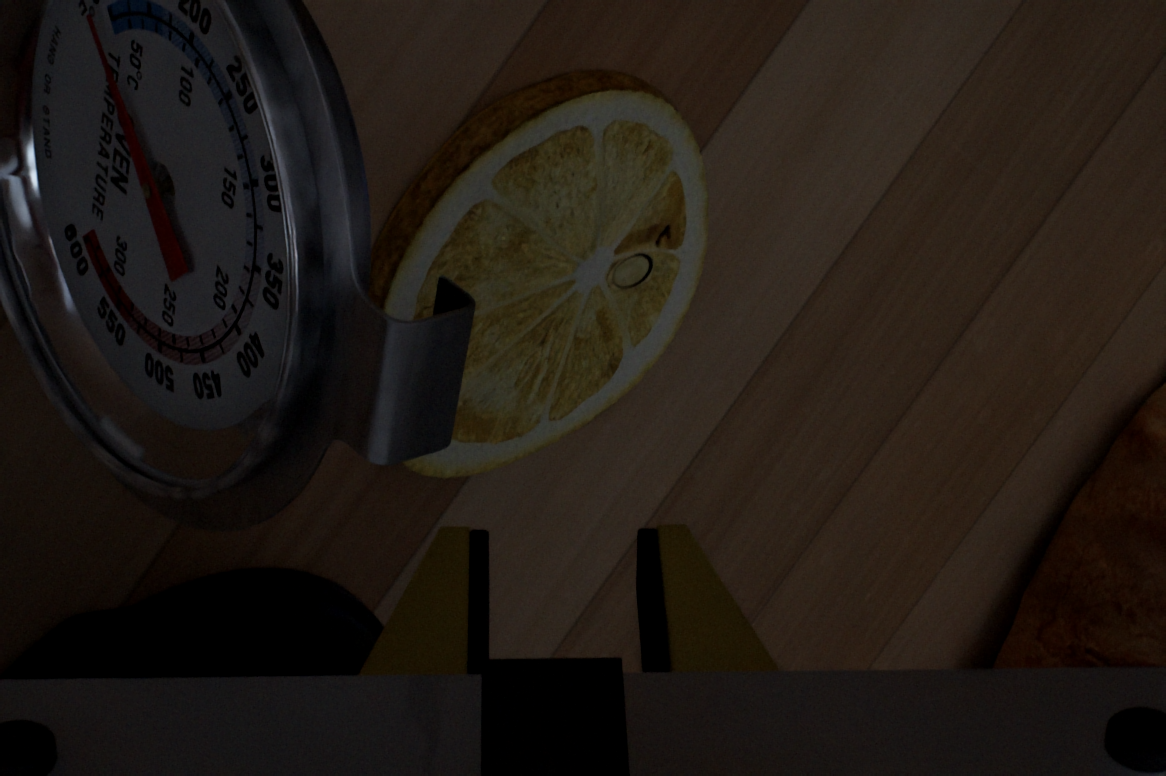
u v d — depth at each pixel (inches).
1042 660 16.85
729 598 9.77
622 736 7.47
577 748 7.43
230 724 7.55
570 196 11.93
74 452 10.91
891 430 15.22
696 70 12.30
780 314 13.83
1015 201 14.80
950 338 15.12
